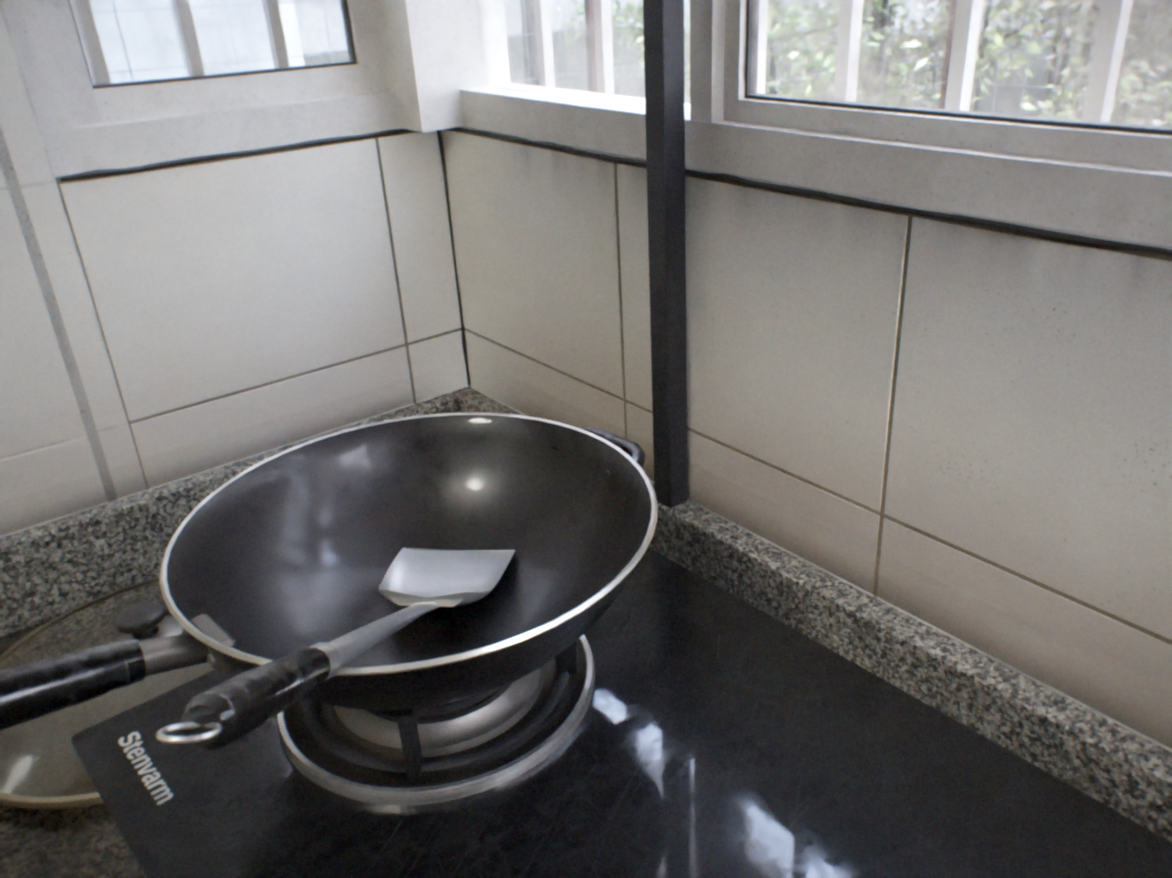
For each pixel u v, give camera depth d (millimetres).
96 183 979
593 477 803
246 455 1163
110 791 694
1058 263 647
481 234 1189
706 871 610
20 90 918
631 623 835
